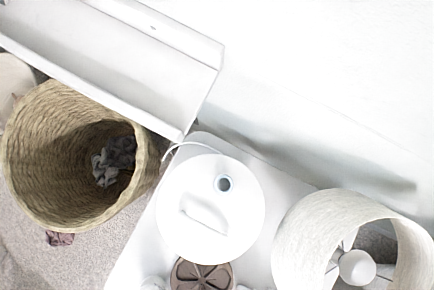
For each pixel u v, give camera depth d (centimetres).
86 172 128.5
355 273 44.6
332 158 57.2
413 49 19.6
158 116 36.8
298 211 52.9
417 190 49.4
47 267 121.7
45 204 87.6
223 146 76.8
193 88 37.6
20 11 37.6
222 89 49.8
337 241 39.3
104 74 37.1
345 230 40.0
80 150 123.6
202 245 49.0
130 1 33.4
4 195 124.8
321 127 43.6
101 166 122.4
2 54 104.2
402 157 39.0
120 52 37.6
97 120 118.4
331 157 56.8
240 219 49.8
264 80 37.4
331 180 79.2
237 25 28.2
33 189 87.9
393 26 18.7
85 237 125.3
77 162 123.1
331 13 20.5
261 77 37.0
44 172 98.7
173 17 33.3
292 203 75.8
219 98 56.2
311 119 42.4
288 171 102.5
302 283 42.7
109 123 125.8
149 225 72.8
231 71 40.0
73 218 85.6
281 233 52.9
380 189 61.8
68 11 38.0
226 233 48.3
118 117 113.7
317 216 47.5
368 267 44.7
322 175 78.7
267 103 45.2
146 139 88.8
